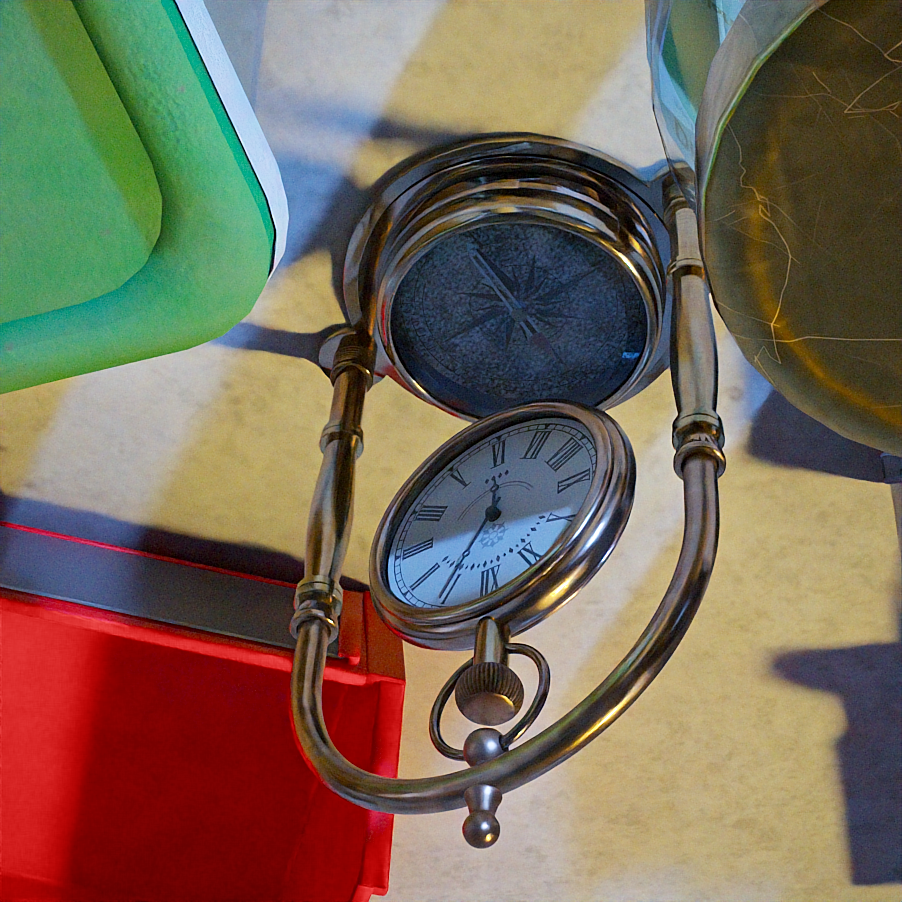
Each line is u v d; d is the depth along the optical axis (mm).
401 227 358
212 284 285
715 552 286
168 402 396
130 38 258
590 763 464
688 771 464
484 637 298
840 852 482
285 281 374
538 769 275
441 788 281
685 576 281
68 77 266
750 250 205
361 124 350
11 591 392
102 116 270
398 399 392
